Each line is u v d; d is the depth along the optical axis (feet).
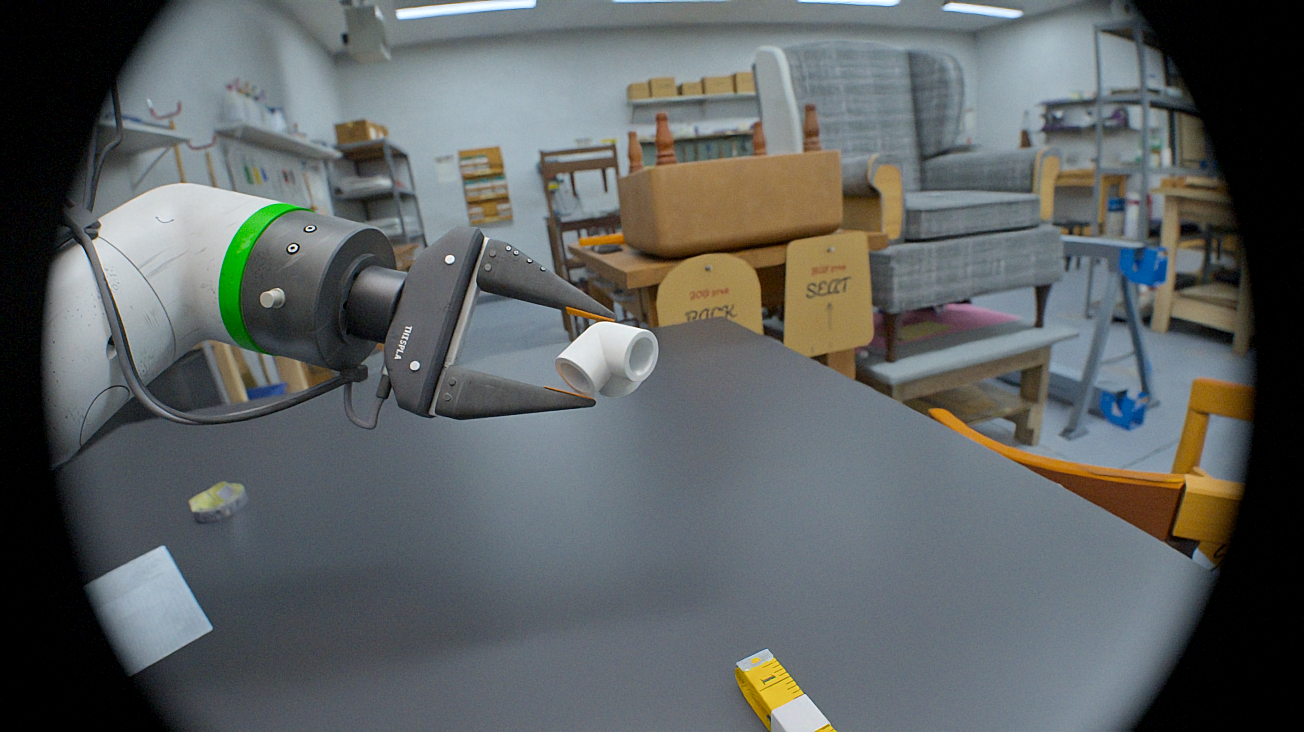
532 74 18.974
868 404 2.120
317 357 1.023
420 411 1.039
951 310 6.740
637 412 2.320
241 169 9.268
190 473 2.197
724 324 3.622
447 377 1.061
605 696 0.987
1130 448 5.590
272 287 0.951
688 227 3.976
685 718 0.922
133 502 1.952
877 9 19.490
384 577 1.404
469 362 3.447
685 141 21.074
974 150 24.447
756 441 1.931
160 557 1.547
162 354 0.926
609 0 16.376
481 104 18.815
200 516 1.750
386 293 1.043
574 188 12.535
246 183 9.428
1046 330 5.555
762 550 1.353
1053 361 8.407
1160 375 7.276
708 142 21.325
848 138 6.356
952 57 6.154
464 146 19.072
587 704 0.973
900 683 0.925
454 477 1.932
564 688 1.014
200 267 0.939
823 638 1.058
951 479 1.539
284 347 1.017
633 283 3.901
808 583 1.218
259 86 10.591
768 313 7.394
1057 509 1.321
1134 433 5.877
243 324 0.983
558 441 2.129
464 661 1.101
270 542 1.612
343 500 1.845
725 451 1.886
